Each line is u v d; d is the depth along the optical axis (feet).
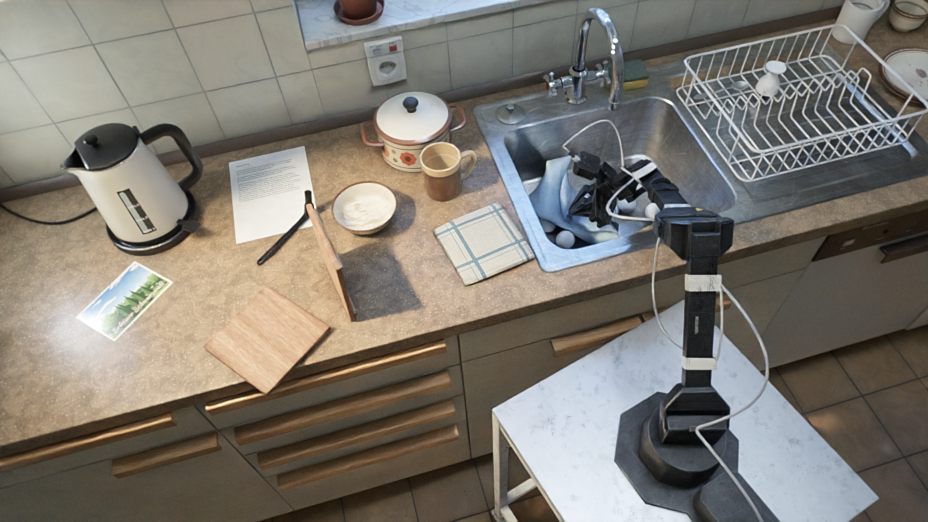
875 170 4.422
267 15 4.102
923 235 4.840
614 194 3.985
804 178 4.406
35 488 4.124
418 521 5.973
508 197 4.395
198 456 4.183
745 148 4.591
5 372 3.767
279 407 4.170
